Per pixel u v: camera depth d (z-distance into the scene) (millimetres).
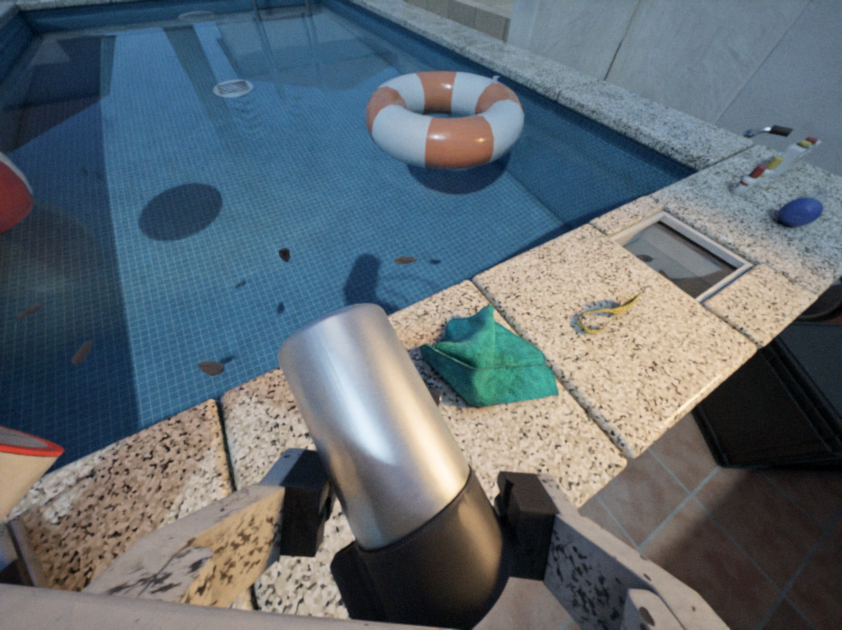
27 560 300
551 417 400
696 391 423
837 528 968
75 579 300
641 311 504
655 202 687
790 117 1241
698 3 1332
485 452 374
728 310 507
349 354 68
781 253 592
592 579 58
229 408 403
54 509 334
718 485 1039
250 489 63
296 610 289
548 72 1196
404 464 62
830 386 819
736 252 609
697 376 436
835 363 861
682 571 904
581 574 60
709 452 1101
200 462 364
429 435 67
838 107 1131
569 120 1128
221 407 409
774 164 686
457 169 942
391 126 889
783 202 693
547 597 868
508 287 532
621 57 1667
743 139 876
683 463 1079
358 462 62
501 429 390
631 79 1669
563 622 838
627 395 419
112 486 348
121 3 2125
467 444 379
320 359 67
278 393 415
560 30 1401
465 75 1090
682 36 1421
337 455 64
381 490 60
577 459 370
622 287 535
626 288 534
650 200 691
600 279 546
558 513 66
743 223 646
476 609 55
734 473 1061
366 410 64
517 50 1366
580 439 384
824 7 1070
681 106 1531
